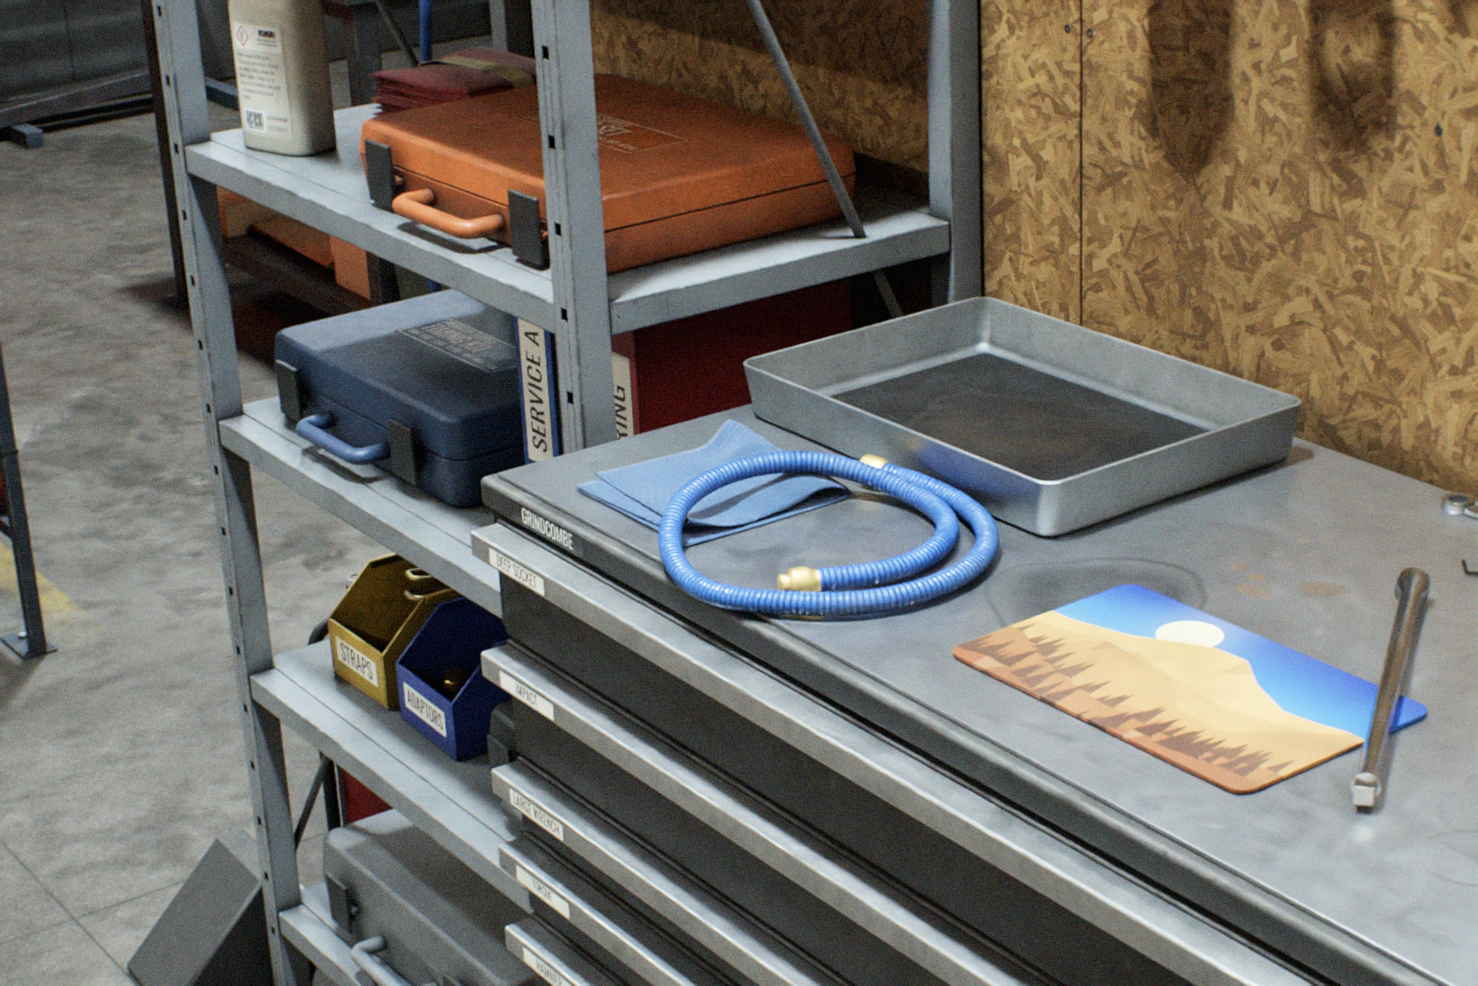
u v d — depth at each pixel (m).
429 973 3.032
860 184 2.643
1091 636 1.850
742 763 1.972
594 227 2.274
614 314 2.313
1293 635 1.846
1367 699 1.740
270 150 2.873
